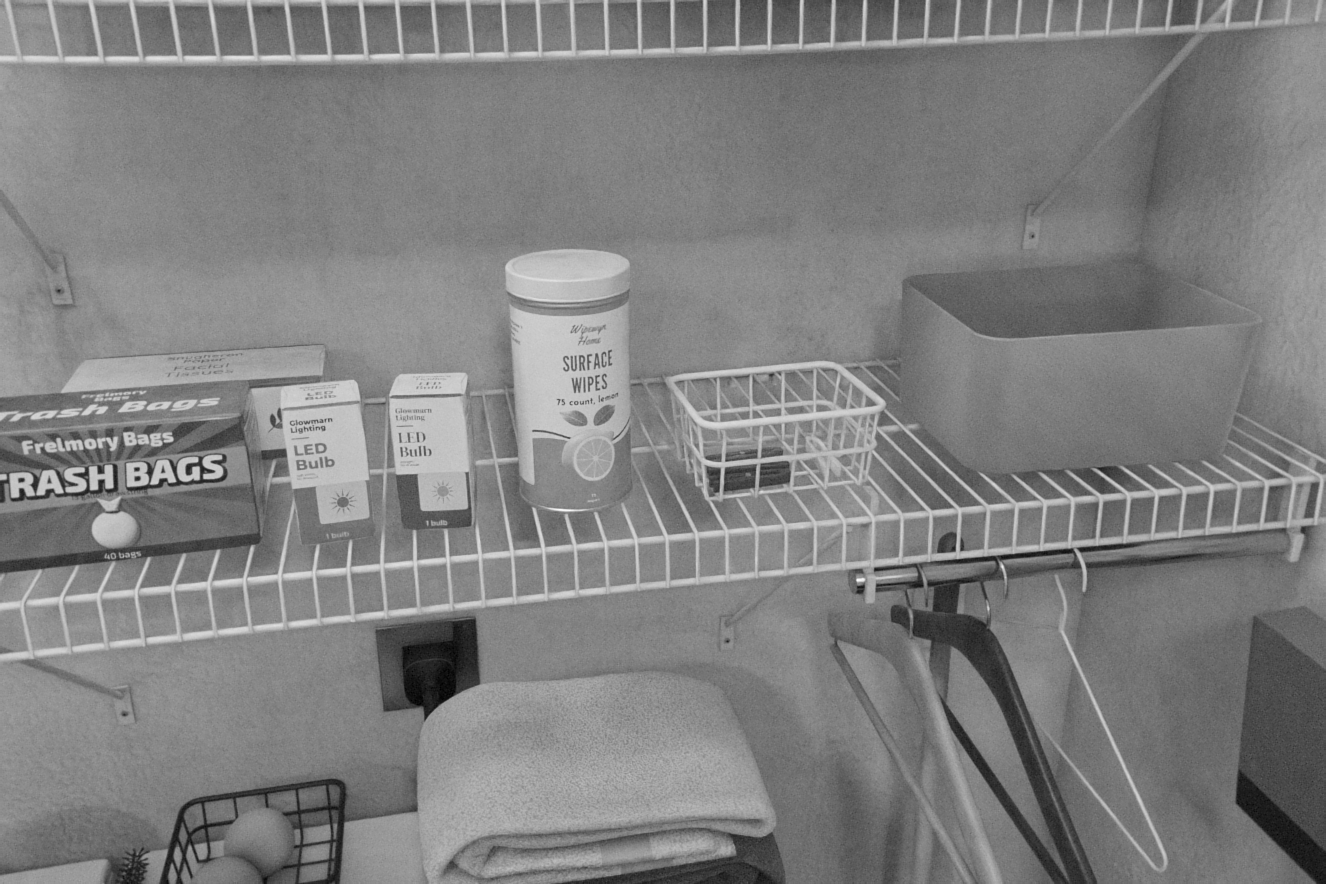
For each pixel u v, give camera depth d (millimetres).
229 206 1178
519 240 1242
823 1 1206
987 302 1221
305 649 1383
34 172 1136
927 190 1304
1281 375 1171
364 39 863
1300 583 1171
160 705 1376
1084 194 1341
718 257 1290
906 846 1676
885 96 1255
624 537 1403
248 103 1145
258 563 1330
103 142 1136
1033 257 1359
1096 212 1352
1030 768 1057
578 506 996
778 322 1332
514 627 1423
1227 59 1215
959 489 1463
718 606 1466
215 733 1404
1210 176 1250
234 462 924
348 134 1172
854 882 1684
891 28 1229
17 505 901
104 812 1417
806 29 1214
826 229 1300
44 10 1087
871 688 1558
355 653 1397
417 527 973
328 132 1168
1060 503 1022
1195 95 1265
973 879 1031
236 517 942
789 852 1641
